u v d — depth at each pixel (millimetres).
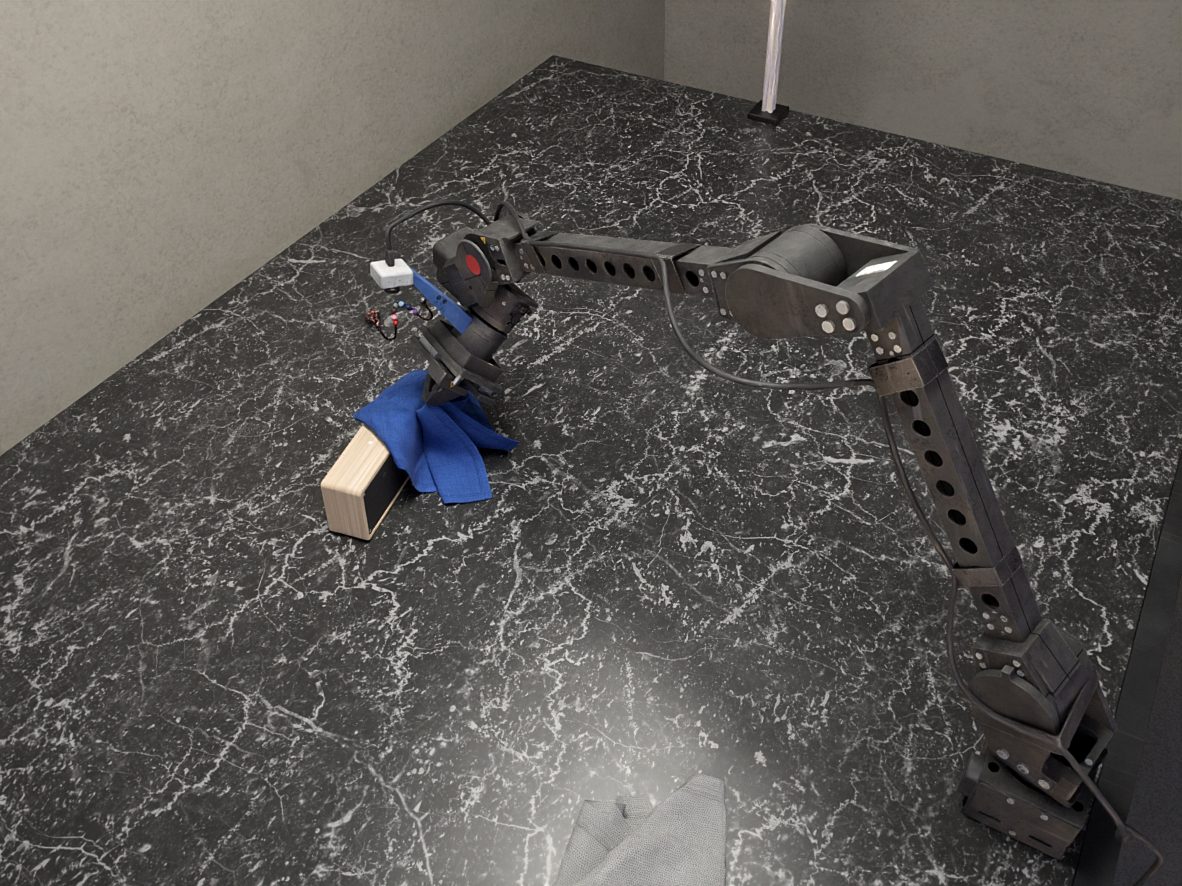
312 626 1067
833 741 953
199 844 902
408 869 880
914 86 2373
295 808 923
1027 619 793
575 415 1287
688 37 2597
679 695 993
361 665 1030
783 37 2463
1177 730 1733
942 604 1060
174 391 1347
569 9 2185
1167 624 1036
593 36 2313
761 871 868
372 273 1053
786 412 1278
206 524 1175
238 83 1471
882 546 1118
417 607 1080
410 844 896
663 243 895
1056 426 1243
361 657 1037
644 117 1853
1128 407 1263
